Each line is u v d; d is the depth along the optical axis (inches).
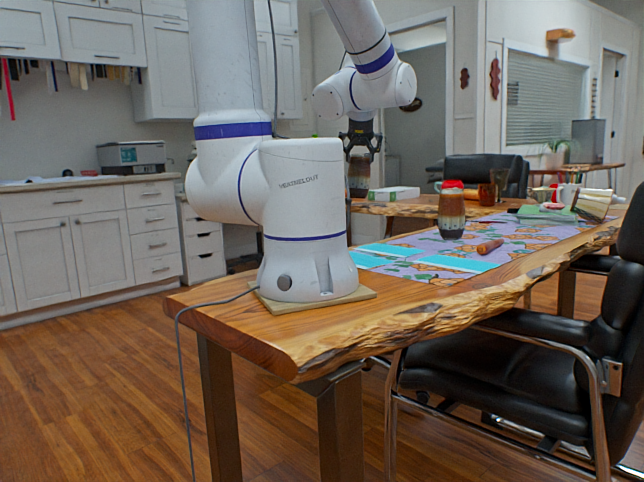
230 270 159.68
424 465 60.58
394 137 305.99
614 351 36.06
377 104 45.62
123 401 80.18
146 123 157.16
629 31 238.65
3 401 81.86
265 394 80.40
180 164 166.87
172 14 143.20
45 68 133.74
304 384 28.94
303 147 31.22
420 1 158.08
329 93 46.04
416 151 294.93
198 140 36.34
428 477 58.34
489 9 148.12
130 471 62.07
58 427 73.11
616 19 224.31
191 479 60.03
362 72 42.95
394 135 305.72
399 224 245.70
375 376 84.84
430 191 292.03
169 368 91.94
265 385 83.50
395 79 42.97
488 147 157.07
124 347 103.17
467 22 146.93
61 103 139.54
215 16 33.68
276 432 69.34
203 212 38.63
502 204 80.35
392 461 51.56
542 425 40.19
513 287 35.65
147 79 141.67
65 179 122.07
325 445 28.35
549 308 114.24
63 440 69.62
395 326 29.56
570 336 34.65
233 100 35.07
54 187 117.99
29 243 116.78
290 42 173.73
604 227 56.04
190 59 149.06
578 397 39.15
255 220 35.65
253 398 79.27
